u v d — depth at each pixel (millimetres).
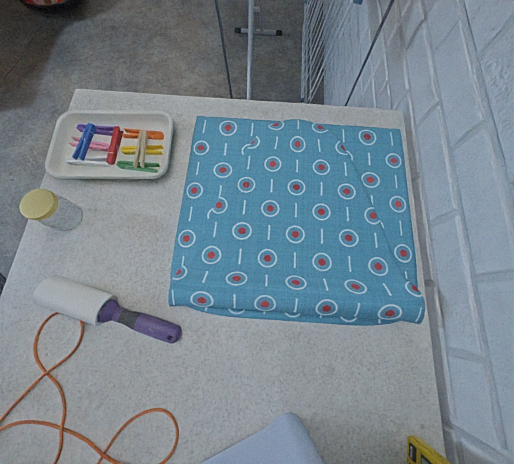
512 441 294
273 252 436
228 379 388
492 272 336
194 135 509
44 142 1362
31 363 390
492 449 322
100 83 1487
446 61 450
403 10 617
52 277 386
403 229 457
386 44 698
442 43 471
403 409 379
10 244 1194
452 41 438
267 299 382
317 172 485
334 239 445
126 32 1613
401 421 375
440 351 417
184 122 527
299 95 1484
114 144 487
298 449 272
